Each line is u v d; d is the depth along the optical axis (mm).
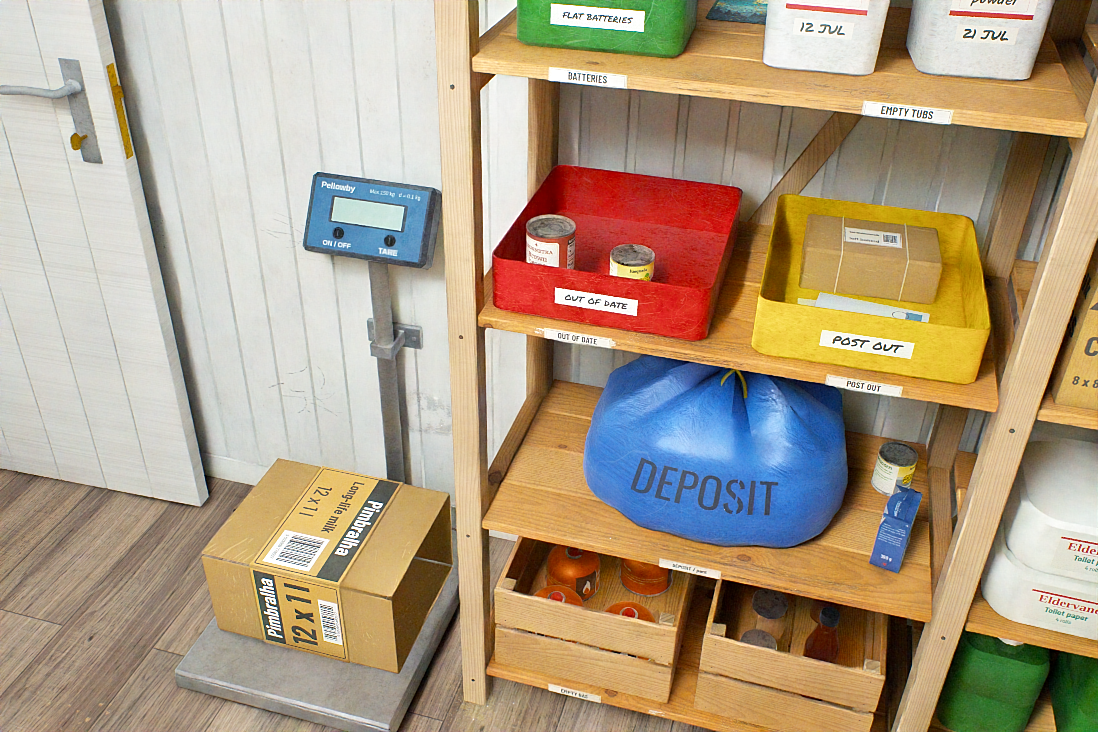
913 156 1678
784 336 1414
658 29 1295
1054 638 1547
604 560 2171
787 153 1733
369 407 2302
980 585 1635
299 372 2304
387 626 1881
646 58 1318
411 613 2077
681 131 1771
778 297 1572
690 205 1740
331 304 2176
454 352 1564
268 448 2462
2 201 2097
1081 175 1178
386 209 1918
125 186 2002
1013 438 1380
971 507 1456
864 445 1930
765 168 1758
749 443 1619
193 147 2060
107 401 2336
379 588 1854
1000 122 1174
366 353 2221
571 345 2063
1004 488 1425
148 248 2091
